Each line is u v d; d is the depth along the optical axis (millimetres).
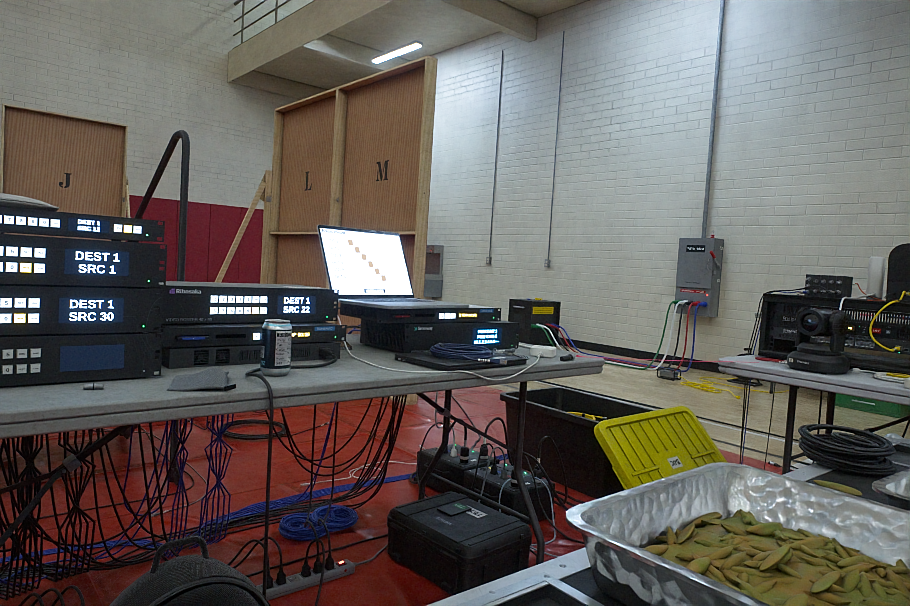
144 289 1262
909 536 602
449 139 10554
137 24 11260
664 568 466
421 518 2063
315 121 5695
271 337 1368
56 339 1168
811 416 4892
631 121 7844
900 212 5673
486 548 1896
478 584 1892
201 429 3513
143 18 11315
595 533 517
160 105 11611
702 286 6878
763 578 536
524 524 2059
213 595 1037
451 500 2229
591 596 539
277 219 6244
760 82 6640
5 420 975
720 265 6837
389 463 3121
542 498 2497
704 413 4761
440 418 4100
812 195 6236
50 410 1013
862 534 630
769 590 518
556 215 8749
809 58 6275
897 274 2114
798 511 677
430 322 1903
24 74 10249
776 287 6485
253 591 1109
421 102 4485
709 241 6824
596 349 8184
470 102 10162
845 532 641
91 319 1204
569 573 575
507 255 9469
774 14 6541
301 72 12444
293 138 6029
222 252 12503
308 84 13280
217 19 12150
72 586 1561
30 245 1129
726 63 6925
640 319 7704
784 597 509
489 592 532
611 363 7048
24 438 1686
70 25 10606
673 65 7415
